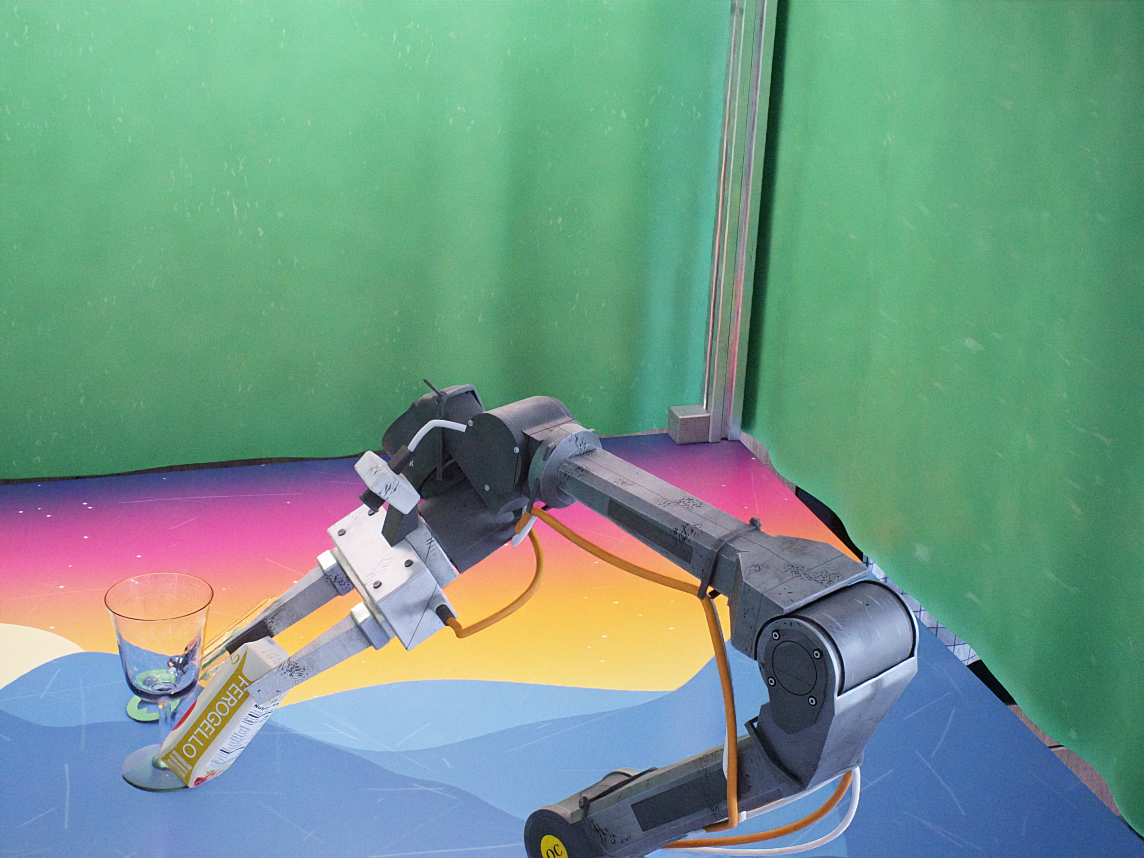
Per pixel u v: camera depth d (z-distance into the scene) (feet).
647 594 6.668
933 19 6.271
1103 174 5.431
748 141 7.508
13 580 6.535
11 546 6.763
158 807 5.367
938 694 6.143
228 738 4.502
